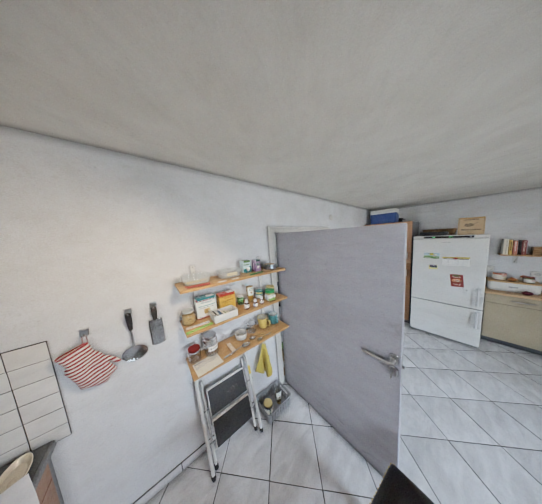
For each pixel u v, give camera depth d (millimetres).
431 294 2054
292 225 1506
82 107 482
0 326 553
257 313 1284
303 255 1136
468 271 1789
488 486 850
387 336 783
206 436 929
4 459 567
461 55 386
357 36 340
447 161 977
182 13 294
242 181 1139
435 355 1761
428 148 813
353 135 678
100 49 342
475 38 353
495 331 1869
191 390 978
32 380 597
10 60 354
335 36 338
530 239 1810
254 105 503
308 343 1216
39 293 602
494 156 938
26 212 575
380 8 299
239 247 1148
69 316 652
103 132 592
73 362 627
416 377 1505
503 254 1850
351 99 497
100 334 712
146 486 851
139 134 611
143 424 830
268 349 1381
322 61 385
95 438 717
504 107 559
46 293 612
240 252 1156
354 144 746
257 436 1111
